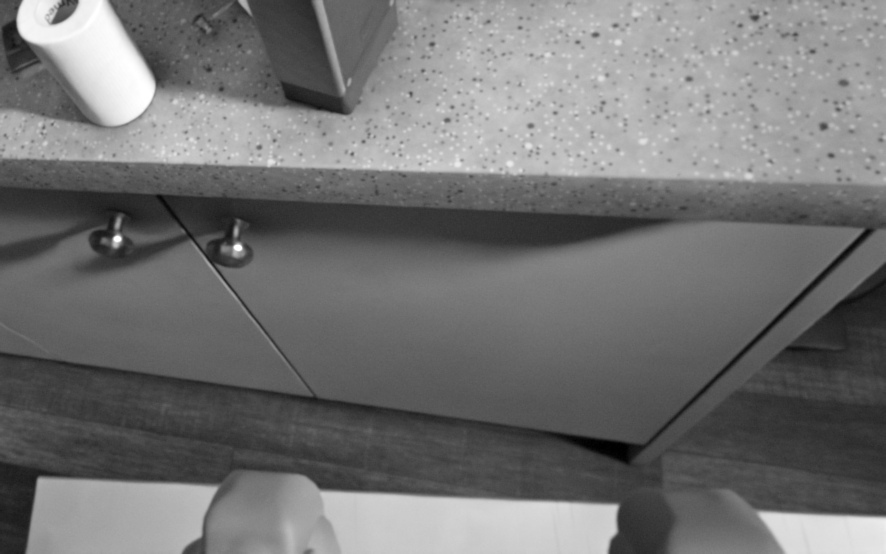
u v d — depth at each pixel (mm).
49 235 668
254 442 1209
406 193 372
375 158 359
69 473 1282
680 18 343
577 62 349
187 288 725
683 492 97
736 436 1015
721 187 311
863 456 964
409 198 376
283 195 402
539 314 596
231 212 540
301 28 321
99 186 442
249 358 932
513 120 346
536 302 575
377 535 442
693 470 1013
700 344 584
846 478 959
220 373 1047
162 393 1294
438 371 807
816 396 1007
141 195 546
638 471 1031
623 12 353
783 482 977
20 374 1397
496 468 1086
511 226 471
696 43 335
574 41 354
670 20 344
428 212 477
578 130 334
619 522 100
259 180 392
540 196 348
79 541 494
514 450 1089
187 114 406
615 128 329
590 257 487
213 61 416
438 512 438
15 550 1251
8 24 466
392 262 563
